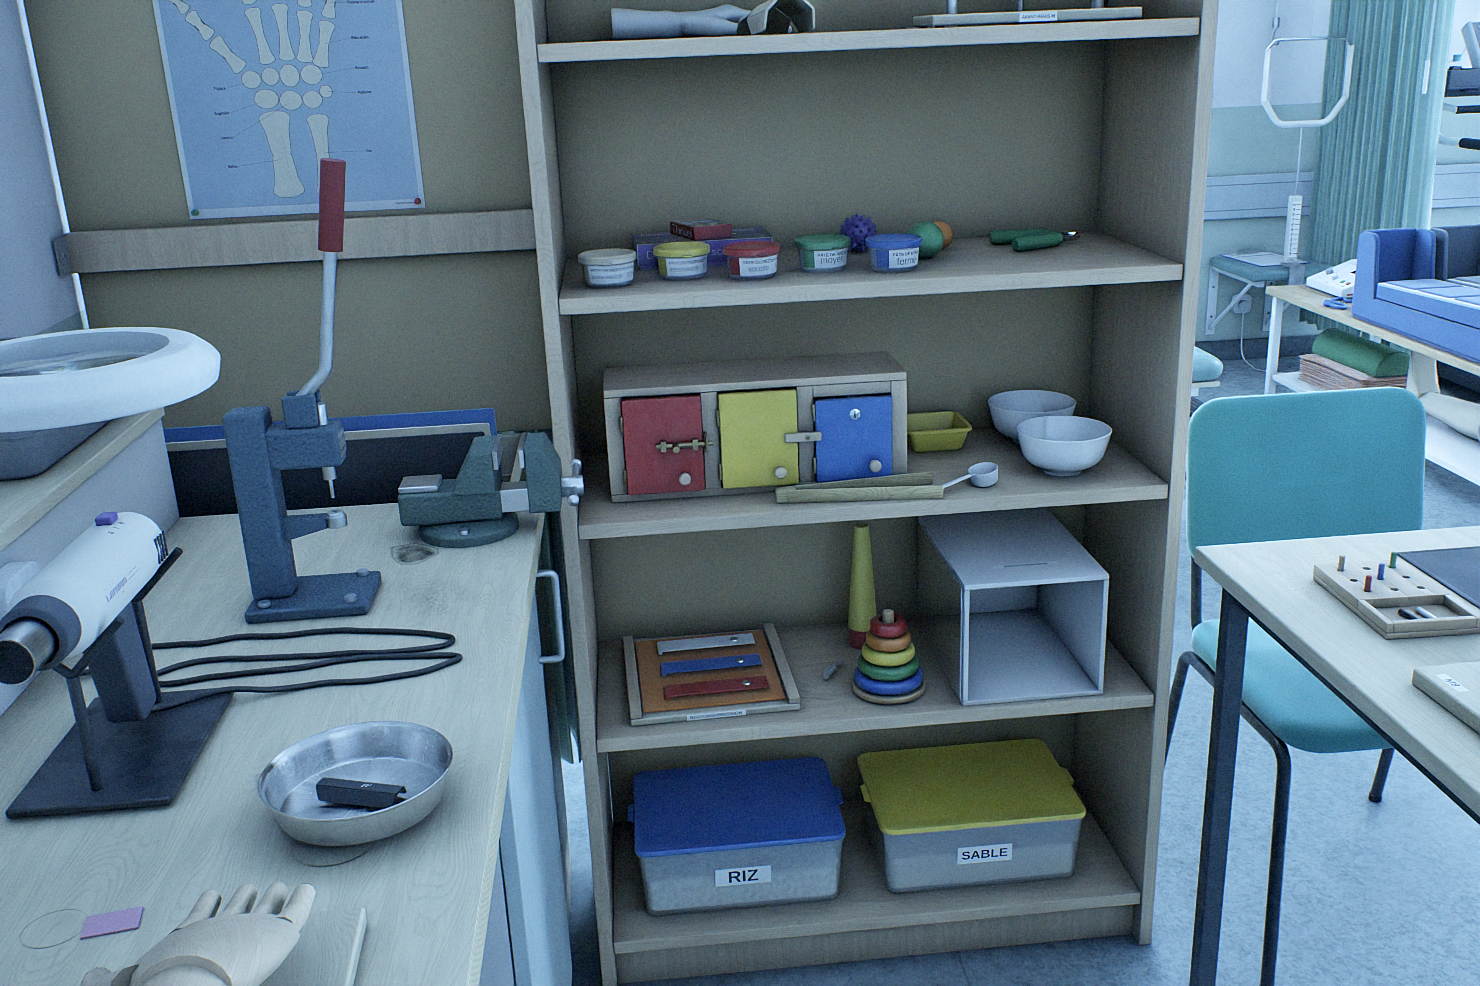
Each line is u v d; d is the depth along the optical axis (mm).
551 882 1785
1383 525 2292
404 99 1982
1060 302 2183
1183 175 1808
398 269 2061
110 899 973
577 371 2140
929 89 2053
